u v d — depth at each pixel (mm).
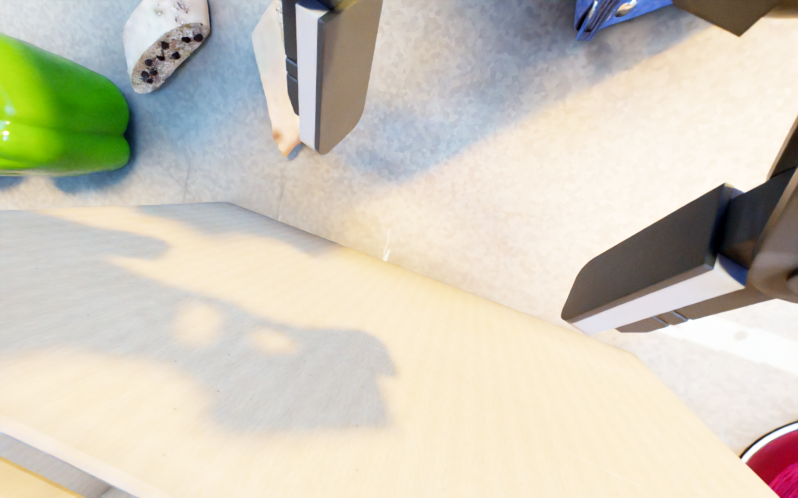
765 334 224
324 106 87
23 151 229
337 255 244
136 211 207
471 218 250
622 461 124
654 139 217
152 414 85
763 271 57
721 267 62
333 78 83
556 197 234
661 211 223
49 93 237
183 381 96
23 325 100
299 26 72
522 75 226
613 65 214
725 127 208
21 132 226
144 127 300
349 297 180
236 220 249
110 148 277
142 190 313
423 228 260
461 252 256
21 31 308
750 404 233
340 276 205
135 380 93
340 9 71
